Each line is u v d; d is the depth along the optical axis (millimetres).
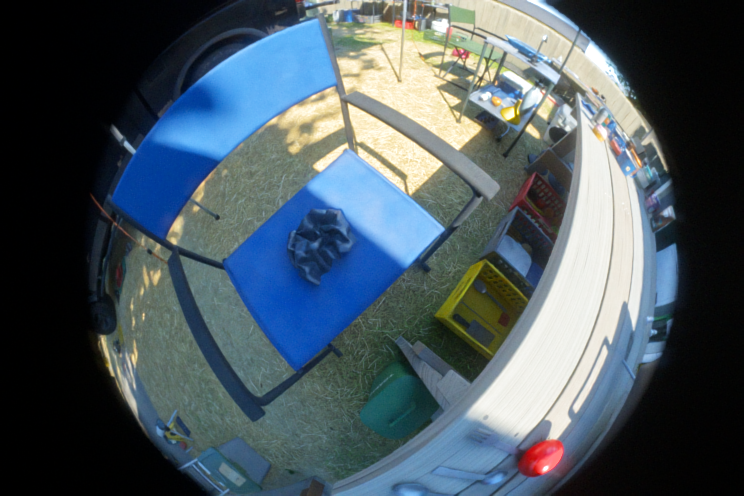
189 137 215
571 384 152
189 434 533
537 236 950
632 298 176
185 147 221
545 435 131
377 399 528
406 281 933
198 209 1043
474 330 853
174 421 537
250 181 1084
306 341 452
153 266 926
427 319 891
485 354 785
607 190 243
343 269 509
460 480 122
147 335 762
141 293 855
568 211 245
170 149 190
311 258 472
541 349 172
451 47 1714
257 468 483
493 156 1139
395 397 524
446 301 885
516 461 122
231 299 898
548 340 174
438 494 111
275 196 1051
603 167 265
